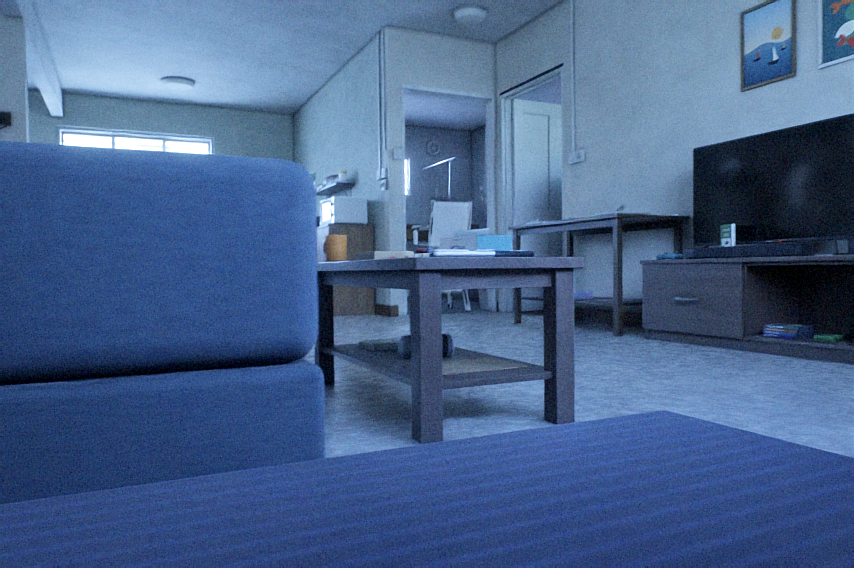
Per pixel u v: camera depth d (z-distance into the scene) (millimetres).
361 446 1519
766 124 3571
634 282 4526
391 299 5722
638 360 2858
